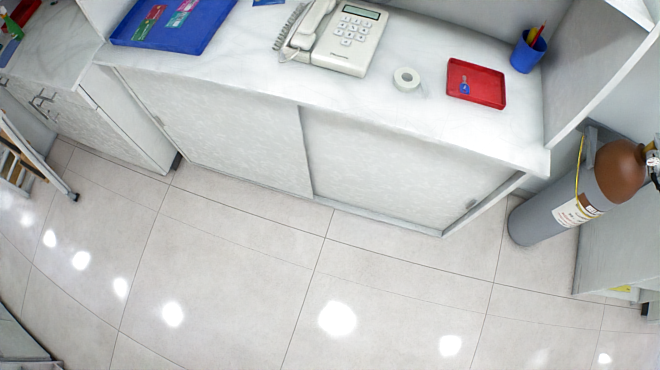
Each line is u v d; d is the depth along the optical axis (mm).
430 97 702
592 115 859
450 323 1346
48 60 868
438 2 743
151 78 878
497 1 667
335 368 1288
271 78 723
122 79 927
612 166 765
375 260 1460
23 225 1502
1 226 1492
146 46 763
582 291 1261
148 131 1304
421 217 1326
